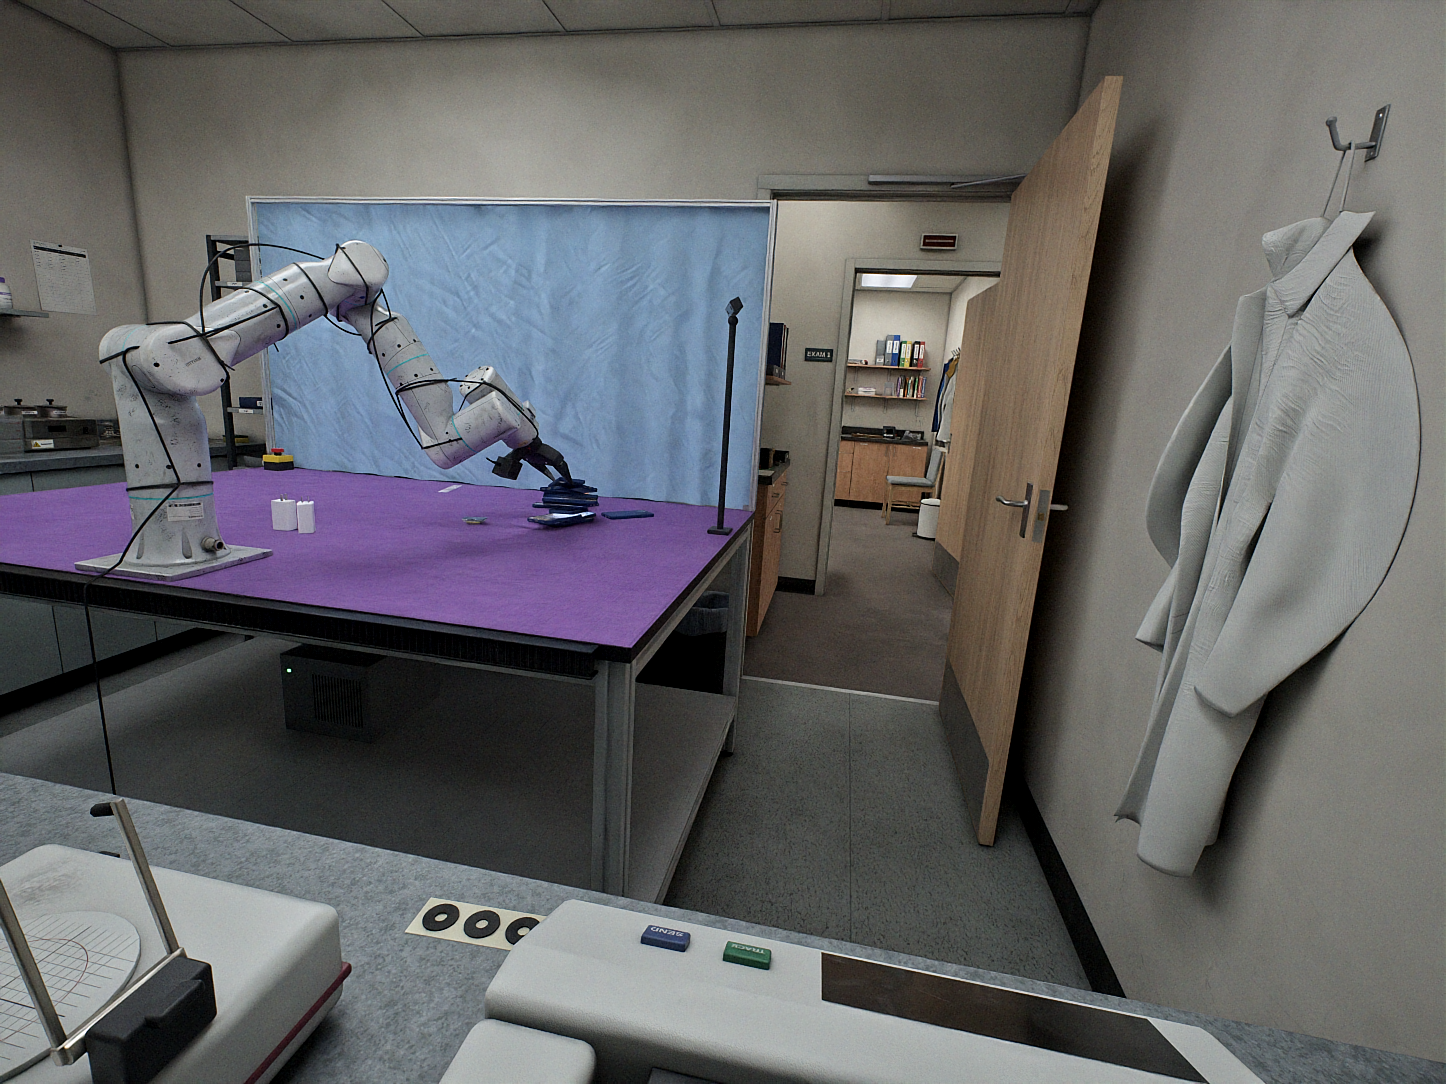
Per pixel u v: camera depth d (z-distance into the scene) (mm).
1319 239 949
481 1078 247
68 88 2816
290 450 2596
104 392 3068
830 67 2452
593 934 320
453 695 2206
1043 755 2010
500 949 438
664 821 1627
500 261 2267
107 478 2559
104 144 2969
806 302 4068
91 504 1725
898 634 3756
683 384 2233
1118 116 1920
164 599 1114
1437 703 749
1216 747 1025
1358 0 987
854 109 2465
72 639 2495
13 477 2268
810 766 2351
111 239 3034
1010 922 1689
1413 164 857
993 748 1917
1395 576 822
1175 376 1429
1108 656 1623
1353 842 845
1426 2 862
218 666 2312
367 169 2866
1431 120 836
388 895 478
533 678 2369
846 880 1802
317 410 2514
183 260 3124
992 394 2405
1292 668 934
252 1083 322
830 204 3933
